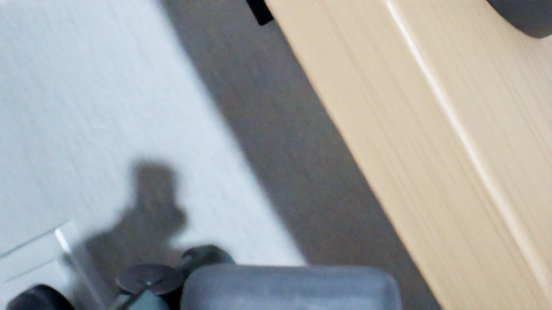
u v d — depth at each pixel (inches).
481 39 6.58
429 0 6.09
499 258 5.66
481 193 5.62
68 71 14.86
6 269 16.24
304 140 13.27
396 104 5.71
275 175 13.61
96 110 14.79
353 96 5.82
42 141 15.51
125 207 15.02
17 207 16.25
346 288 2.57
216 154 13.96
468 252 5.74
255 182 13.78
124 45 14.23
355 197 13.14
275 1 5.89
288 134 13.36
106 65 14.48
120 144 14.73
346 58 5.78
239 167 13.84
